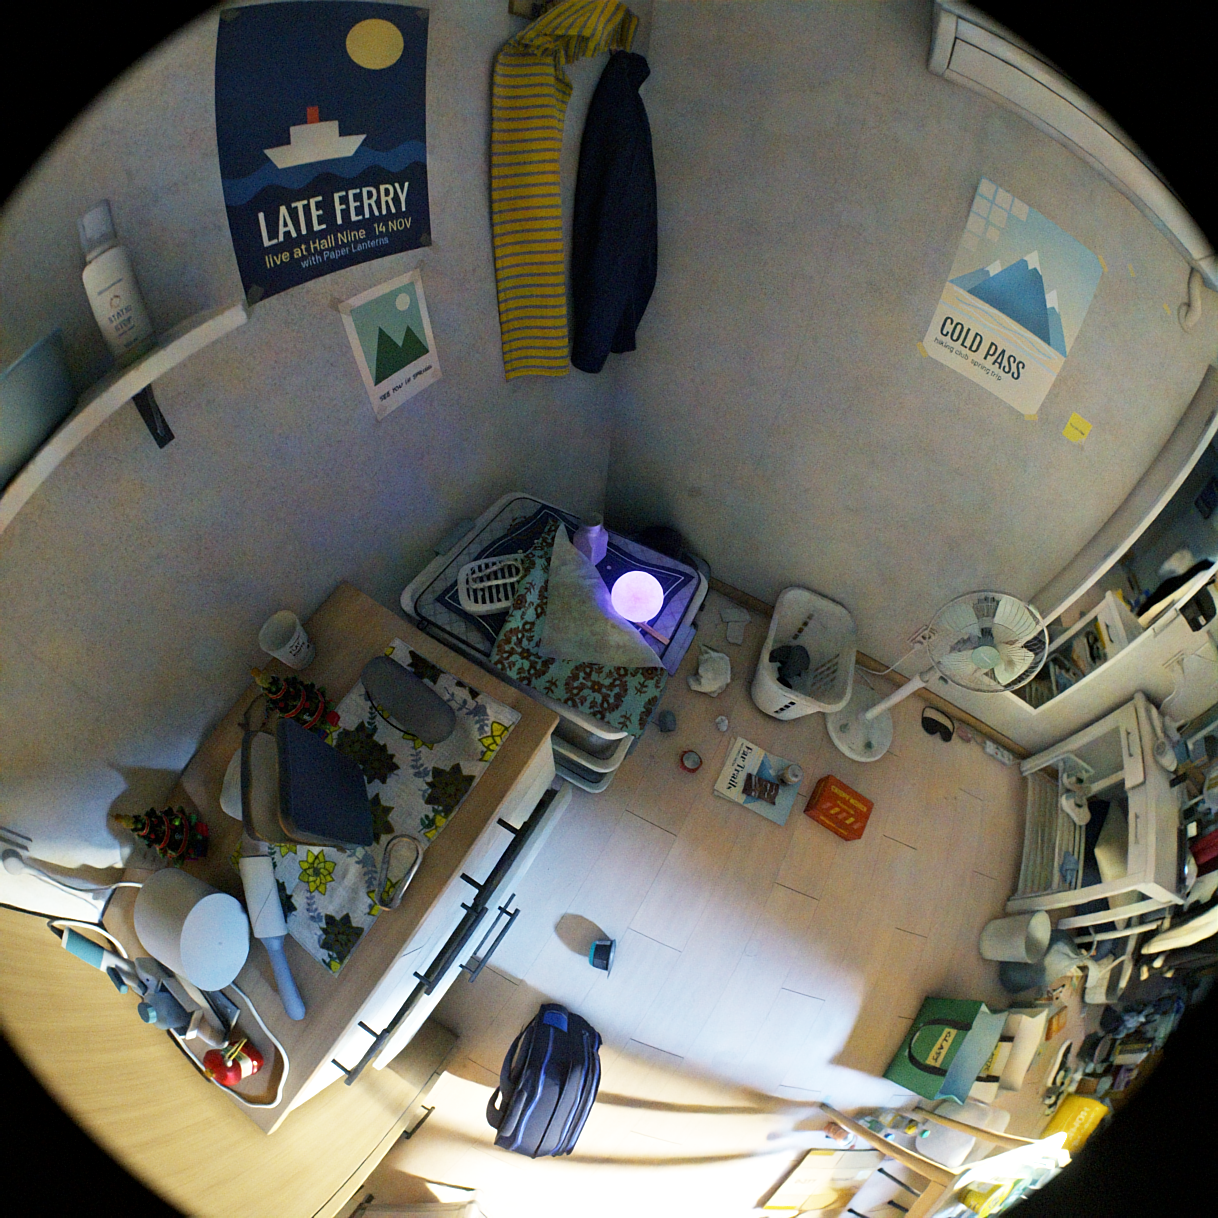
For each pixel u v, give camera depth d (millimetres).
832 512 1173
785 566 1435
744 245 727
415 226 394
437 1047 670
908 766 1297
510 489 1011
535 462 1053
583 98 396
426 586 729
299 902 363
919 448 865
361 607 608
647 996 893
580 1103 482
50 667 201
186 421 290
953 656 881
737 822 1200
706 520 1480
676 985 912
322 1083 291
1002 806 1168
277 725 316
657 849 1150
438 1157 490
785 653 1501
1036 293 383
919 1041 626
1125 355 285
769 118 426
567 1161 533
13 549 132
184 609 381
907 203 437
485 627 668
